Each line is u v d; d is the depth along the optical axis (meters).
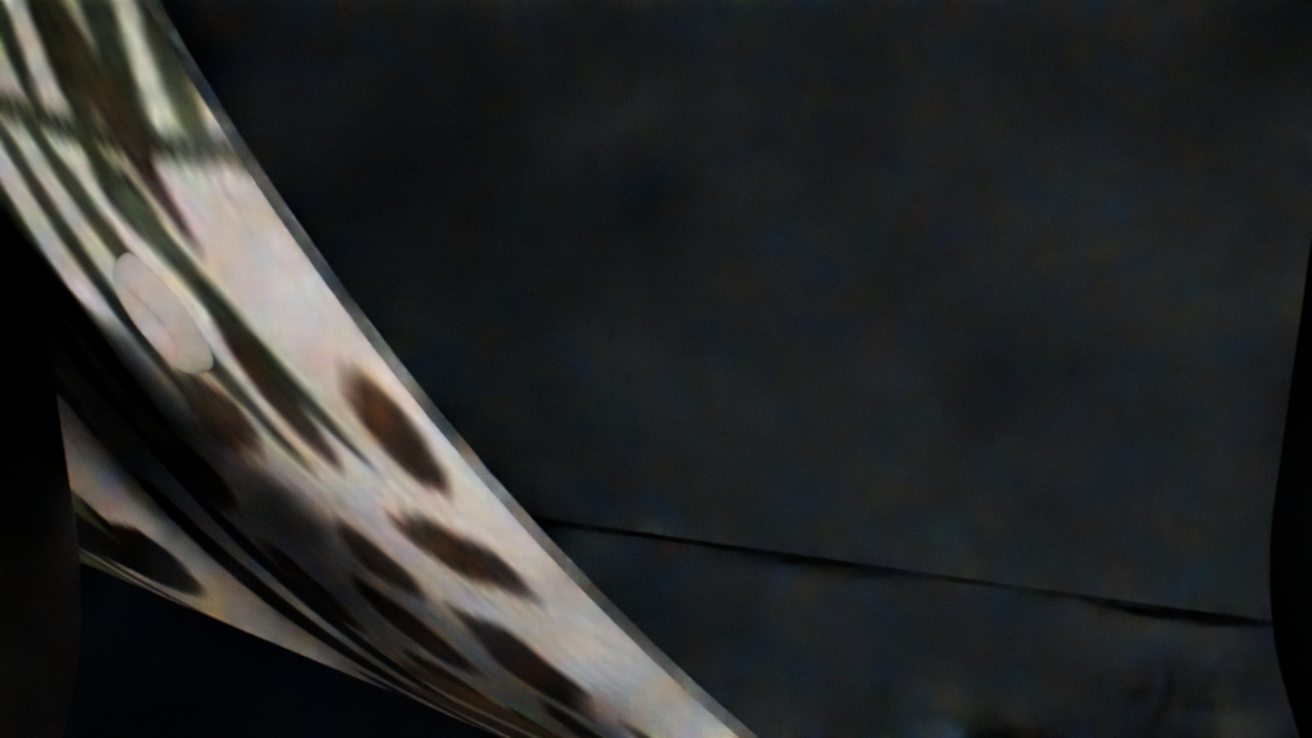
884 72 0.193
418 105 0.212
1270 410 0.167
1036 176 0.185
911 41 0.192
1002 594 0.162
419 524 0.085
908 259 0.188
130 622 0.535
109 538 0.136
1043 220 0.184
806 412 0.184
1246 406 0.168
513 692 0.099
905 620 0.162
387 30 0.212
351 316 0.075
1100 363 0.175
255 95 0.217
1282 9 0.179
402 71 0.212
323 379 0.081
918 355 0.183
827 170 0.194
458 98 0.210
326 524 0.095
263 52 0.216
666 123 0.201
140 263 0.088
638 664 0.080
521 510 0.077
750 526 0.176
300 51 0.215
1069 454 0.171
